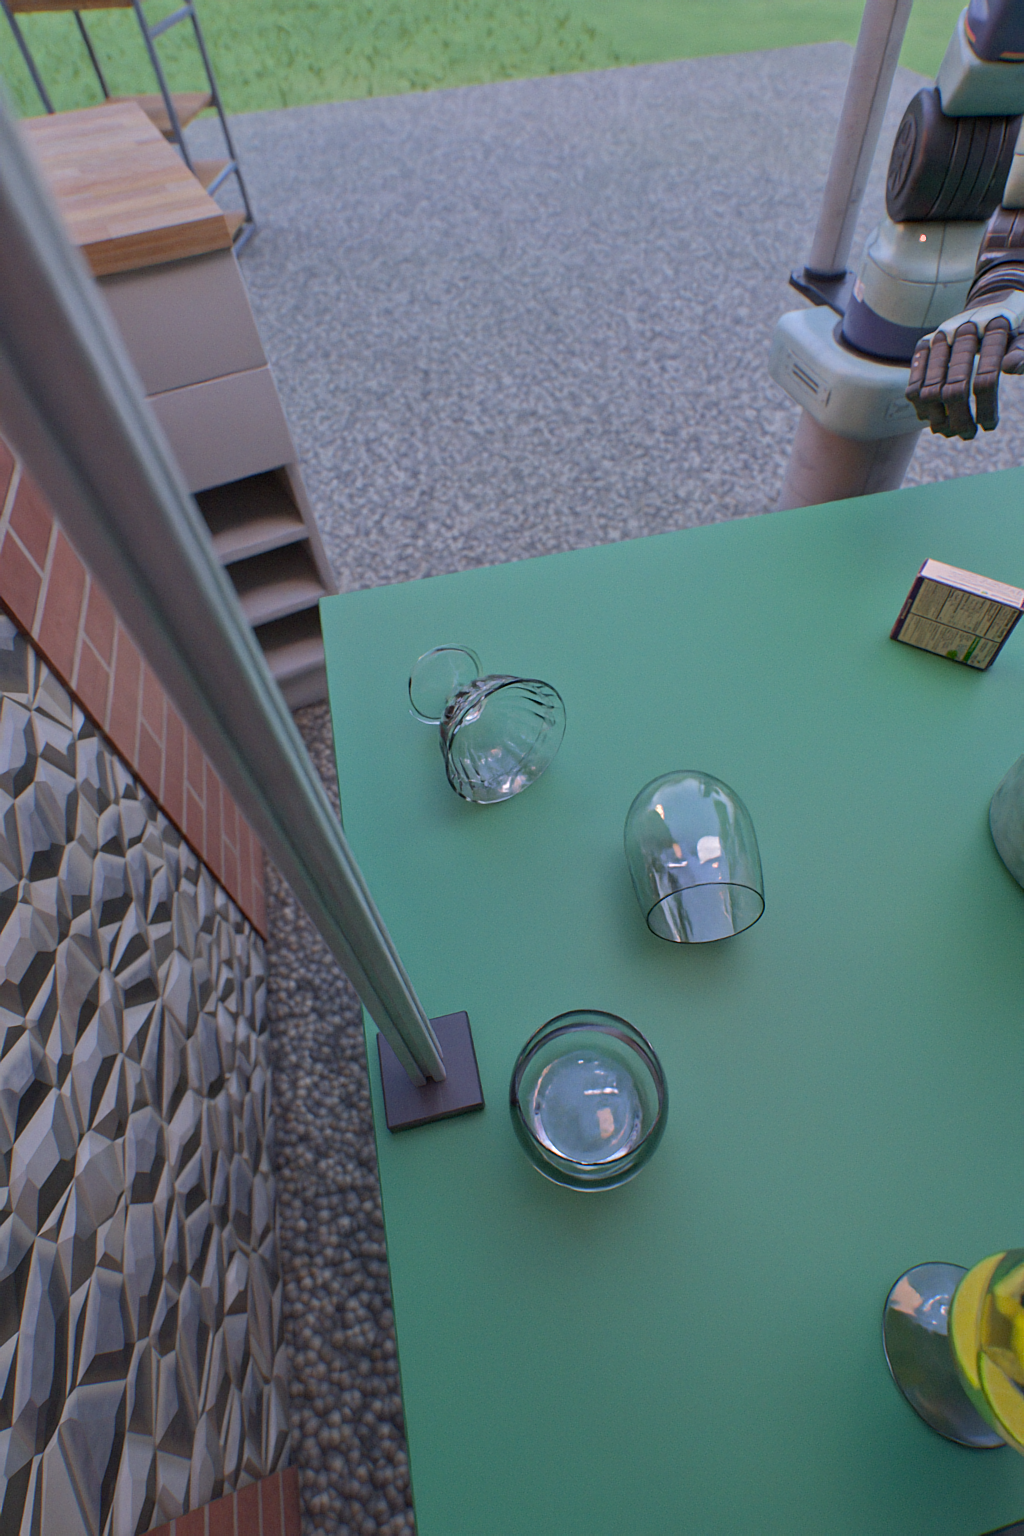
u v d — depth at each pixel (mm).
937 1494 361
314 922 283
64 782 785
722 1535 356
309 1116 1194
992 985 505
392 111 4550
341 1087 1218
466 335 2768
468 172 3838
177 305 1031
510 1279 418
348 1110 1197
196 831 1129
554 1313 408
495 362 2638
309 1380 999
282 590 1504
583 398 2469
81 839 793
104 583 156
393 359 2680
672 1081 477
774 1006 502
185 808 1105
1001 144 794
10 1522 488
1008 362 580
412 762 636
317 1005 1300
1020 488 828
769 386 2468
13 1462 503
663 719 653
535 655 705
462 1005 511
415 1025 389
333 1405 983
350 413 2471
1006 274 662
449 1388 391
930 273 880
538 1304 411
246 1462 831
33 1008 642
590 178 3714
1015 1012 494
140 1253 718
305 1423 973
